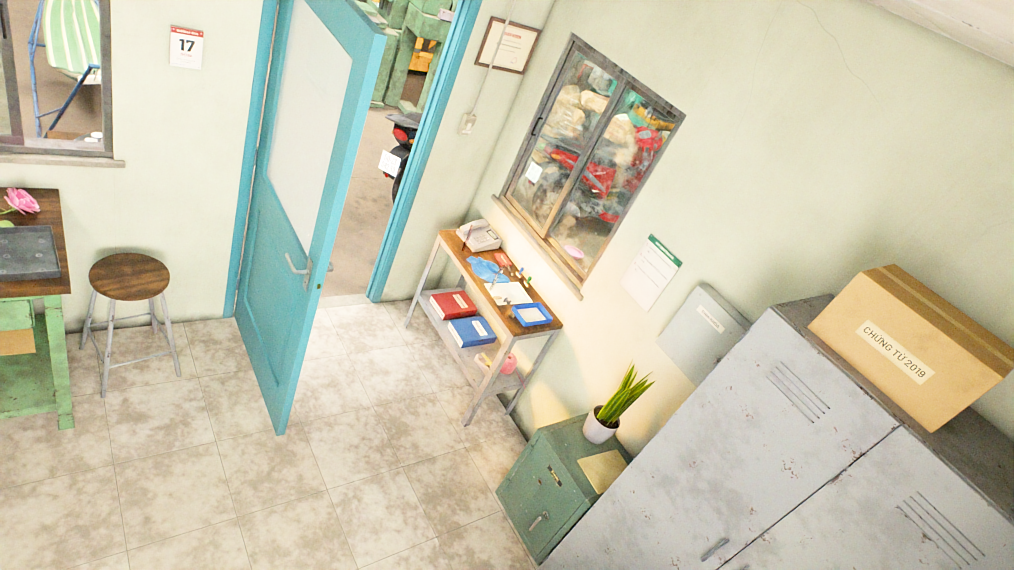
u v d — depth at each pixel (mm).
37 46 4602
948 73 1667
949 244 1699
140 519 2268
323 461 2763
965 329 1513
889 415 1467
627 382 2578
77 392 2562
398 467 2896
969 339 1464
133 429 2531
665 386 2549
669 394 2535
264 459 2657
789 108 2030
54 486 2240
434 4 5597
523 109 3140
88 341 2775
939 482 1393
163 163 2440
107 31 2031
